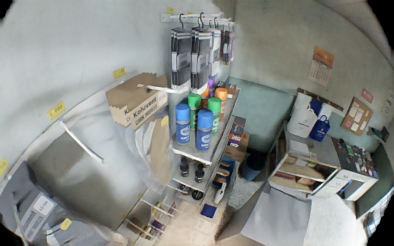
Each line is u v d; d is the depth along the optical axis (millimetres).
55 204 98
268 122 1699
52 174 141
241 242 657
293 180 1458
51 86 124
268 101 1548
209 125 438
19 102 74
